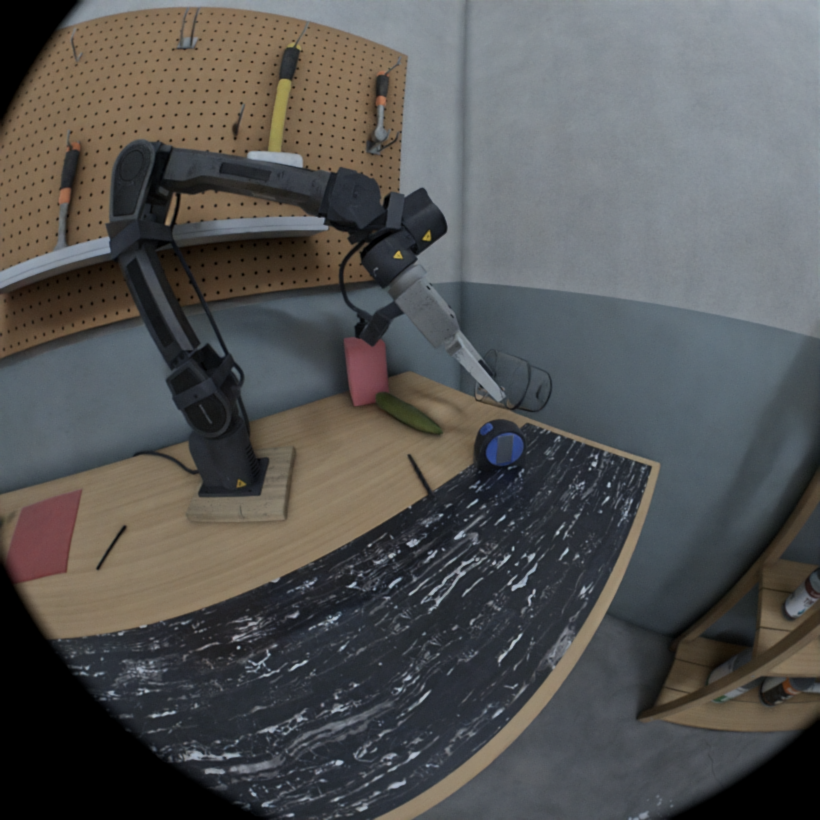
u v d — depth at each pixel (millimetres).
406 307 308
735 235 376
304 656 116
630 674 420
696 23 235
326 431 461
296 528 255
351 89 452
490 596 201
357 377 543
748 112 266
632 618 617
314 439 434
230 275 391
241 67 267
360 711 82
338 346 615
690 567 491
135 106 145
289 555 217
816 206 227
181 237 254
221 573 164
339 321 606
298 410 521
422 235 341
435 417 531
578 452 418
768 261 337
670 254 480
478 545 261
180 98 209
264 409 498
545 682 113
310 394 578
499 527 286
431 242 362
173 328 208
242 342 448
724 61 246
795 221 273
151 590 96
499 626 169
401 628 164
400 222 318
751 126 275
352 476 359
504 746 61
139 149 119
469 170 768
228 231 308
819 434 273
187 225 257
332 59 391
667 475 545
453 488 350
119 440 248
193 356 252
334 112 447
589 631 153
